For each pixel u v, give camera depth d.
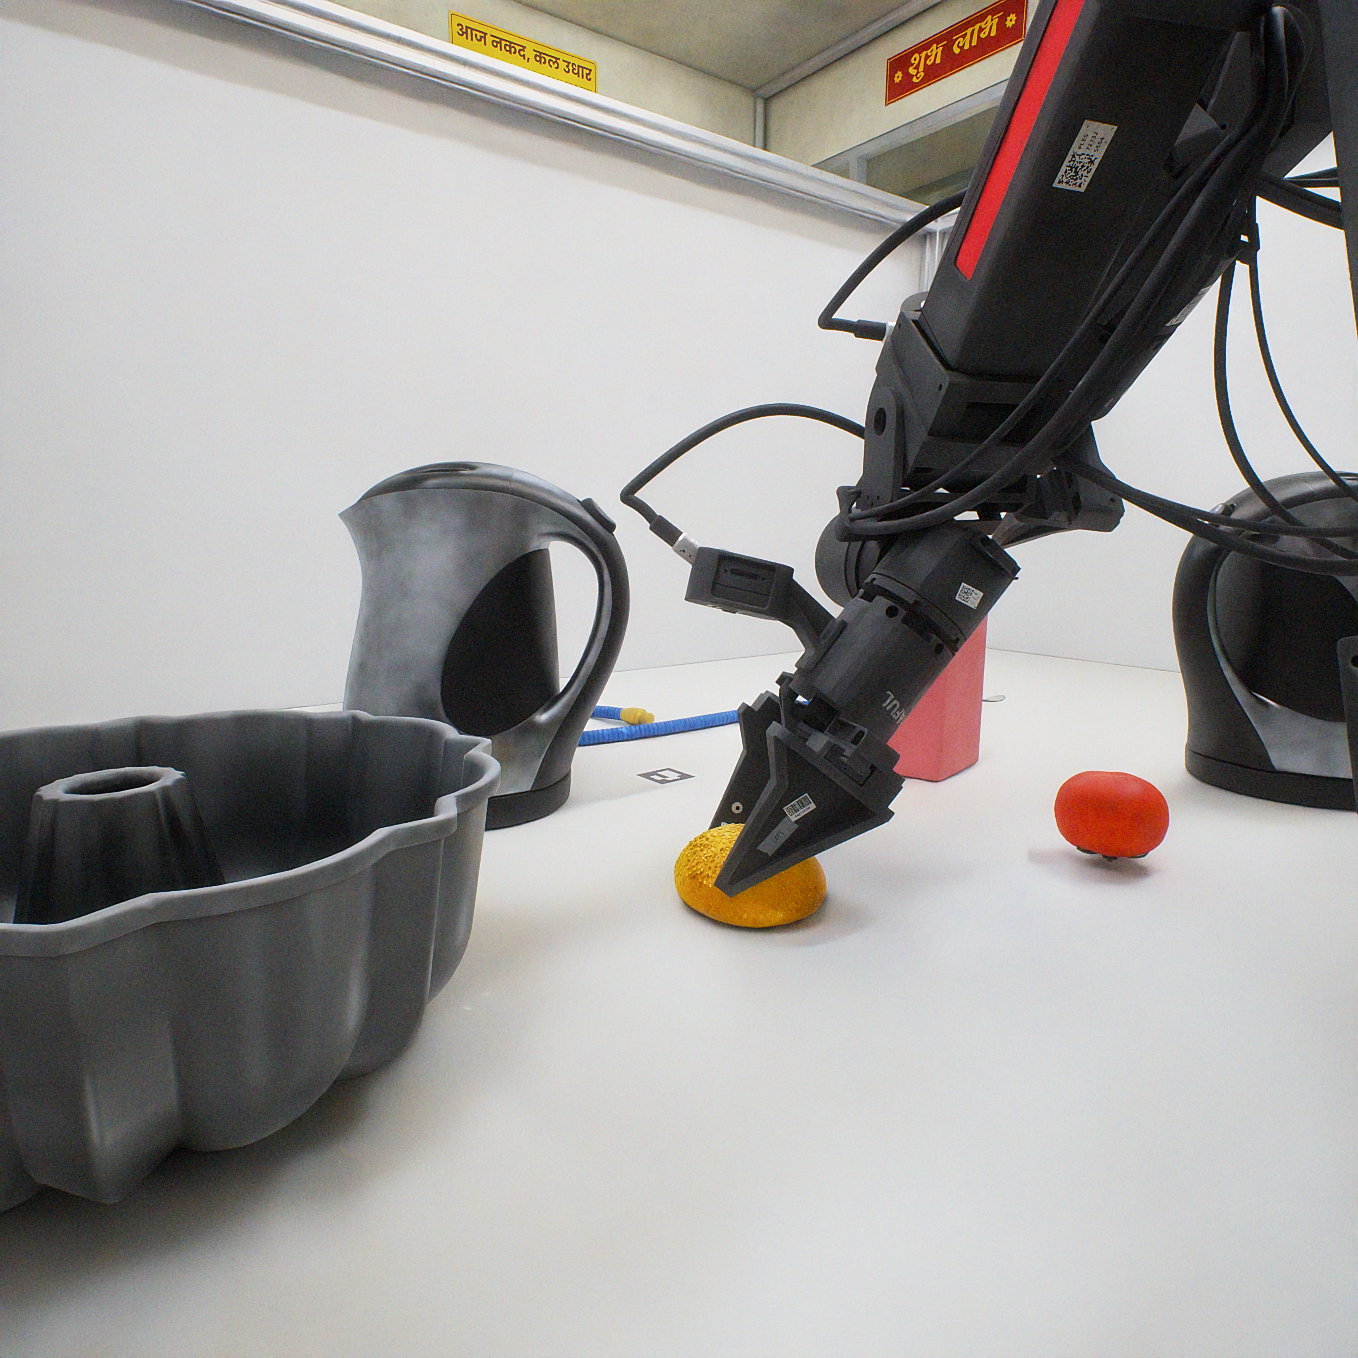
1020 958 0.395
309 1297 0.221
